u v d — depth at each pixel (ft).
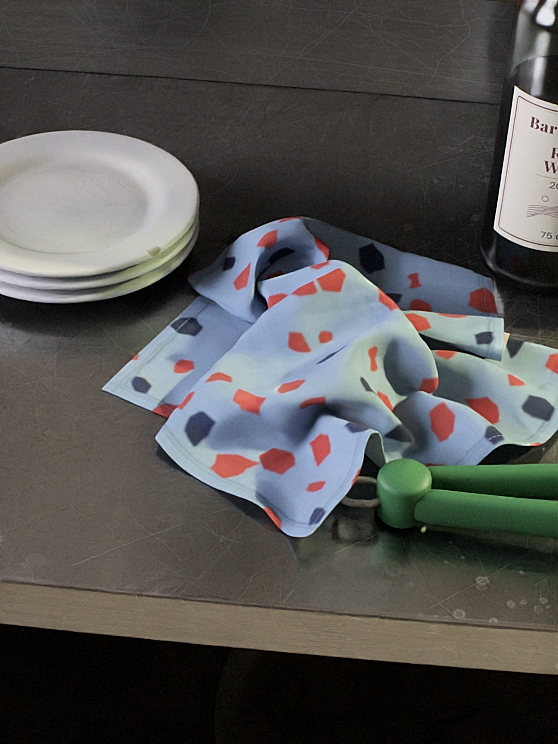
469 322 2.776
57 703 3.954
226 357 2.714
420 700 4.001
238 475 2.538
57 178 3.067
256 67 3.551
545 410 2.666
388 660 2.387
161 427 2.630
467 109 3.531
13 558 2.377
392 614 2.321
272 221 3.134
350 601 2.337
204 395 2.609
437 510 2.412
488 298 2.936
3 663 4.049
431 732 3.920
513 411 2.669
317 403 2.552
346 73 3.540
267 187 3.233
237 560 2.395
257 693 4.000
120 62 3.573
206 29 3.497
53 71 3.599
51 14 3.504
